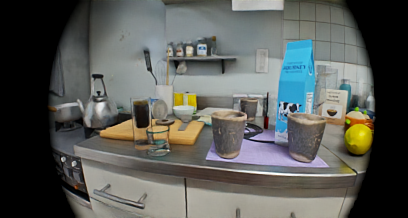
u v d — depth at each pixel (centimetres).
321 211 29.3
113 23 98.5
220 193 32.8
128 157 33.8
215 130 32.3
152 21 93.4
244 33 85.0
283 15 79.5
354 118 40.8
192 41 86.0
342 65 77.2
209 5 86.0
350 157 32.0
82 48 98.9
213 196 33.2
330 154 34.6
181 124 55.0
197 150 38.0
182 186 34.3
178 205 35.3
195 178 31.3
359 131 30.9
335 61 77.9
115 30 98.9
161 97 75.8
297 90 38.3
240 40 86.0
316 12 75.8
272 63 84.7
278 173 28.2
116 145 39.5
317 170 28.2
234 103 90.0
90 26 102.4
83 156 36.9
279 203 30.8
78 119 76.7
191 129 49.3
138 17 94.6
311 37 78.5
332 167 28.8
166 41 93.7
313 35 78.1
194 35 90.1
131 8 94.5
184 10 88.9
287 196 30.2
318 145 29.4
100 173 38.8
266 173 28.6
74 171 46.9
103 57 103.8
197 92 95.0
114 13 97.3
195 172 31.1
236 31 85.6
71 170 48.1
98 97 64.0
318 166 29.4
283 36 81.3
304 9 76.8
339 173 26.3
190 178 31.6
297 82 38.2
